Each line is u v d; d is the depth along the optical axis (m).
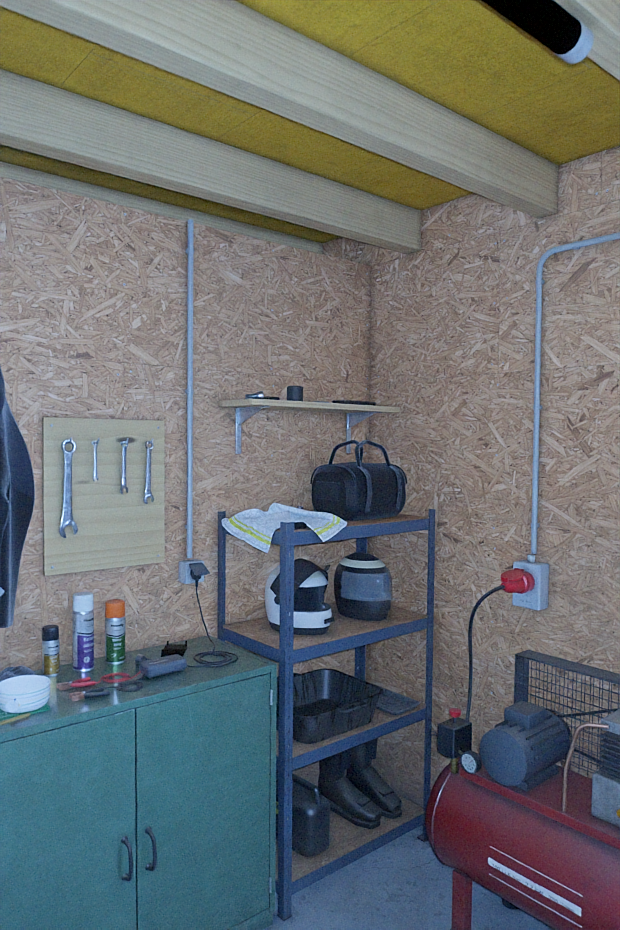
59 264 2.129
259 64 1.500
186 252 2.410
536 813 2.008
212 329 2.499
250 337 2.609
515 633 2.479
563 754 2.144
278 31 1.530
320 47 1.611
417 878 2.502
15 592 2.051
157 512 2.363
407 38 1.589
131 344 2.295
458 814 2.144
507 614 2.504
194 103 1.910
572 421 2.294
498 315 2.512
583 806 1.947
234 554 2.597
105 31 1.300
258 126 2.049
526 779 2.039
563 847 1.895
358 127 1.702
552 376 2.348
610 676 2.102
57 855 1.762
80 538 2.189
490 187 2.090
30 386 2.085
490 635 2.563
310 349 2.805
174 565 2.431
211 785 2.066
